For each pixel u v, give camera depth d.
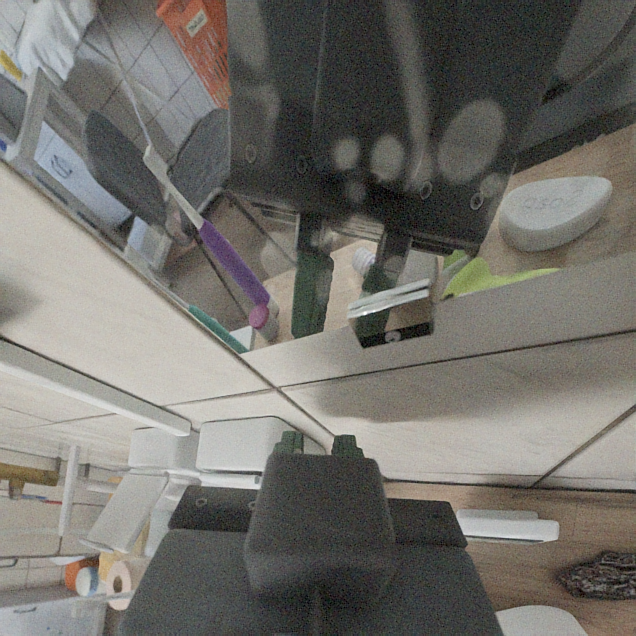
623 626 0.244
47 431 0.366
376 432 0.191
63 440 0.421
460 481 0.316
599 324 0.078
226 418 0.208
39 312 0.109
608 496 0.256
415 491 0.343
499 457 0.210
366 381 0.126
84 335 0.121
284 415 0.184
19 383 0.195
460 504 0.317
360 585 0.058
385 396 0.138
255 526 0.056
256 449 0.189
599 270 0.063
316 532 0.055
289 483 0.065
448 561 0.077
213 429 0.214
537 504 0.281
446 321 0.085
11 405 0.258
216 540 0.079
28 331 0.124
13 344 0.139
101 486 0.527
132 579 0.571
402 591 0.070
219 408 0.188
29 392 0.212
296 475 0.067
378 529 0.057
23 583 2.037
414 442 0.202
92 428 0.307
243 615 0.064
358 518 0.058
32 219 0.071
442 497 0.327
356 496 0.063
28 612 1.839
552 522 0.216
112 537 0.233
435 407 0.143
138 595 0.067
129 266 0.083
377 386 0.129
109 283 0.089
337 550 0.053
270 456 0.073
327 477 0.067
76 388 0.159
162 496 0.696
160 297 0.093
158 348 0.123
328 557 0.052
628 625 0.243
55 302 0.102
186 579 0.070
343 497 0.063
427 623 0.065
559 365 0.098
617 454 0.171
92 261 0.081
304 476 0.067
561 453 0.184
